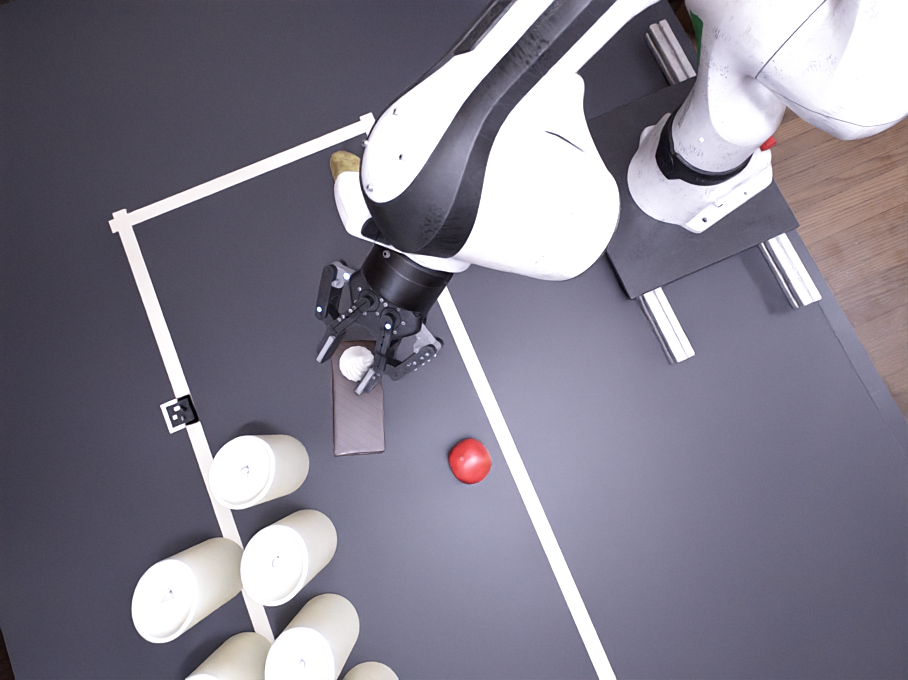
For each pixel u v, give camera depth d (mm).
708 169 743
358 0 985
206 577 698
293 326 885
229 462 718
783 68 548
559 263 379
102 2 979
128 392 865
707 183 771
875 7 467
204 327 883
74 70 956
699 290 902
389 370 558
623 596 822
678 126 734
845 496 849
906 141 1864
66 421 857
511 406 867
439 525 836
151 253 903
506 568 827
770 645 813
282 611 814
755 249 914
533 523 838
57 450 849
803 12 519
